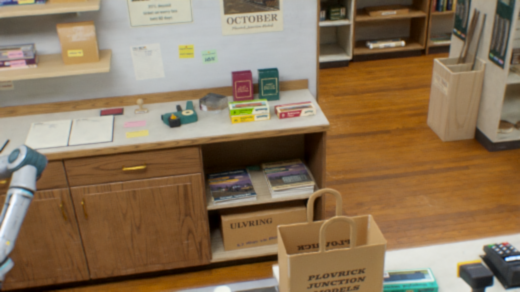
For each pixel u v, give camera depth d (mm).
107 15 2973
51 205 2936
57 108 3139
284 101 3185
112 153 2855
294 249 1821
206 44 3126
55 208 2948
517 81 4108
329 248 1841
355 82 5579
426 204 3858
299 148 3498
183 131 2924
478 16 4298
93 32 2847
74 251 3093
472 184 4042
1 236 1711
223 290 1582
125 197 2981
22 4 2707
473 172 4171
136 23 3012
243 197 3136
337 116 4984
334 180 4138
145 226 3084
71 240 3058
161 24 3034
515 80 4103
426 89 5395
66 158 2829
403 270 1921
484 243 2086
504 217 3713
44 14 2922
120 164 2890
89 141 2838
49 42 2992
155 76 3166
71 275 3165
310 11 3129
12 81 3057
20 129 2997
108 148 2813
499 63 4097
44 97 3127
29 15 2913
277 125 2948
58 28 2822
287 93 3272
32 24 2936
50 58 2958
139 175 2936
